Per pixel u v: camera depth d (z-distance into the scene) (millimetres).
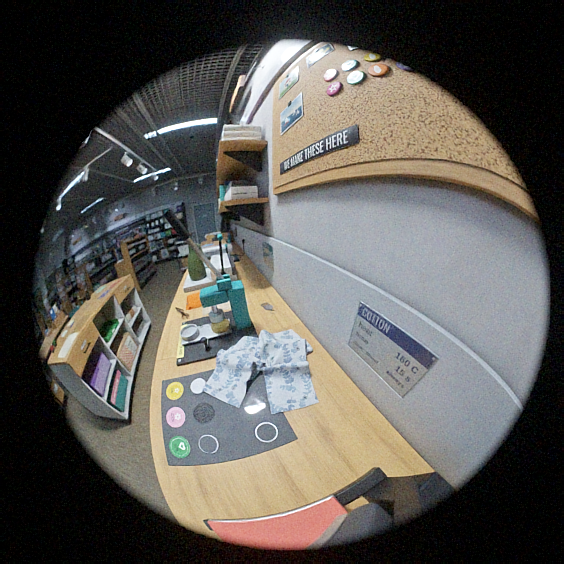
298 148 346
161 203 4234
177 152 2218
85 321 504
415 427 194
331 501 84
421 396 196
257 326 638
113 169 1130
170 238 5071
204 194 4954
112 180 1528
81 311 597
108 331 892
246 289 924
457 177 80
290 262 627
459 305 144
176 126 1144
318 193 379
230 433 269
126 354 1020
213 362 467
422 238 182
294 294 667
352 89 98
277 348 521
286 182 474
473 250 108
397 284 250
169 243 4843
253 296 851
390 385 275
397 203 200
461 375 125
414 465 131
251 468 194
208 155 3077
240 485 147
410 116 72
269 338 532
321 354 509
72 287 1492
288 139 369
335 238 377
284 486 157
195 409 309
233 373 423
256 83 372
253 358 445
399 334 246
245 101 661
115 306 1027
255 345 532
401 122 93
